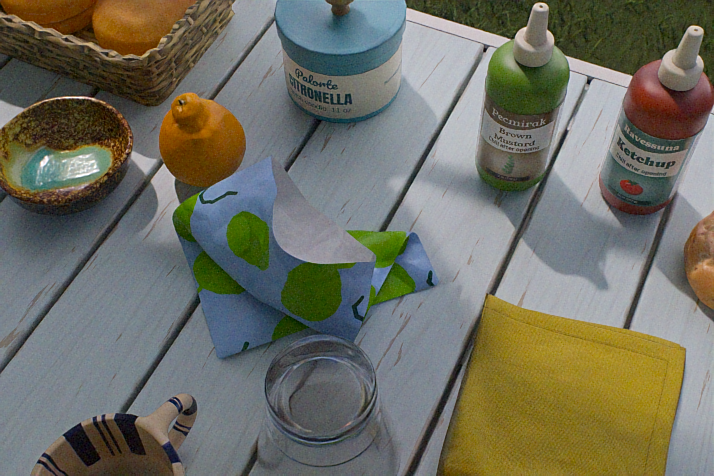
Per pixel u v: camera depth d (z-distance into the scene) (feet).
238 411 2.003
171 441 1.909
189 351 2.093
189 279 2.210
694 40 1.891
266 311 2.128
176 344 2.105
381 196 2.349
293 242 2.217
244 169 2.182
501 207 2.321
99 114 2.406
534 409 1.977
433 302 2.158
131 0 2.536
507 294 2.167
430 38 2.696
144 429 1.778
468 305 2.151
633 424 1.952
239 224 2.094
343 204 2.336
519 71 2.040
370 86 2.400
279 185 2.270
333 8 2.350
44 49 2.526
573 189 2.350
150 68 2.404
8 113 2.550
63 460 1.805
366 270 2.005
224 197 2.148
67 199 2.193
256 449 1.961
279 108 2.541
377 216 2.312
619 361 2.041
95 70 2.494
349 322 2.029
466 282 2.189
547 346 2.067
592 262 2.216
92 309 2.165
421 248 2.228
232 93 2.579
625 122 2.092
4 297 2.190
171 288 2.196
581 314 2.131
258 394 2.026
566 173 2.382
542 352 2.058
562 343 2.071
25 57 2.646
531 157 2.220
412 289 2.172
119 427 1.817
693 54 1.920
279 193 2.275
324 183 2.379
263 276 2.047
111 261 2.246
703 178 2.363
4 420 2.001
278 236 2.226
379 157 2.427
